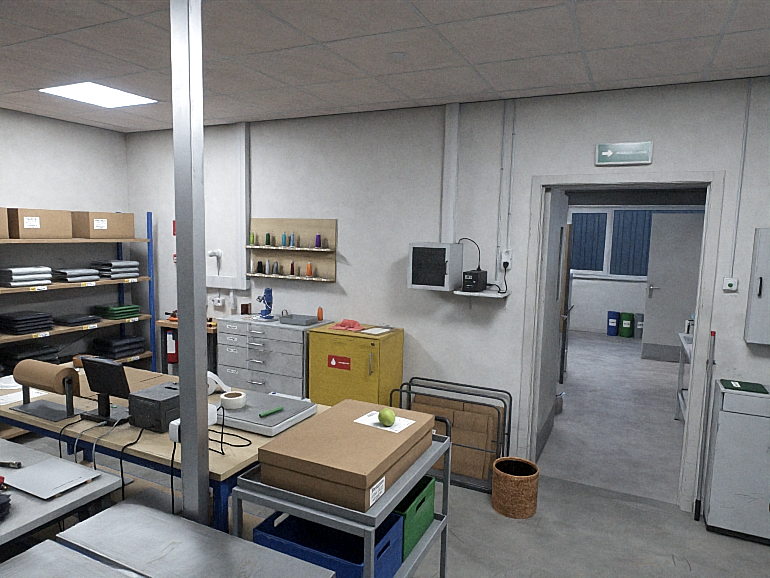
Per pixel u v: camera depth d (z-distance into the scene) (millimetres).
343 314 4380
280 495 1751
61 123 4720
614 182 3368
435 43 2577
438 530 2182
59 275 4471
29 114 4469
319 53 2762
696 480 3338
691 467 3330
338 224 4318
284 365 4116
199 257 1719
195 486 1793
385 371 3863
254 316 4507
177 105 1662
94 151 5023
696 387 3275
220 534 1708
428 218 3966
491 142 3703
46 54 2883
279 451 1810
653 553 2912
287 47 2683
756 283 3001
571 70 2948
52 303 4764
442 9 2182
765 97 2995
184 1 1608
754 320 3022
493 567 2758
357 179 4200
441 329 4006
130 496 2913
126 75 3244
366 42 2585
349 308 4349
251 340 4240
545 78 3111
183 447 1800
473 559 2821
